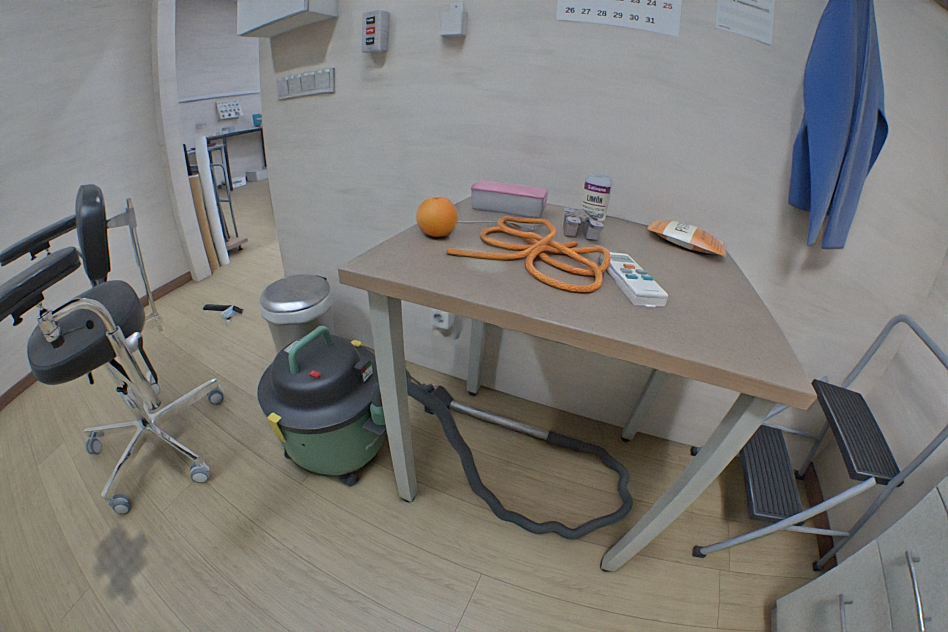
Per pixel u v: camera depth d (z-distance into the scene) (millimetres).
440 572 764
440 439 1142
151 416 922
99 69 901
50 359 477
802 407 320
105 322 514
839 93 368
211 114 3981
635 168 777
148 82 1220
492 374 1319
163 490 808
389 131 976
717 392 977
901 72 283
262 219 3113
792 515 608
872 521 494
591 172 828
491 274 513
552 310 437
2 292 265
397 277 490
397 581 733
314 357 856
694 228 694
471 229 681
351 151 1061
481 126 873
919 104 289
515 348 1214
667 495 560
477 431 1180
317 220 1273
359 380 884
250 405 1180
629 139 746
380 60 859
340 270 509
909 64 253
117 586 496
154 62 1169
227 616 558
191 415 1089
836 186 479
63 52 649
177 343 1435
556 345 1142
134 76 1120
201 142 1704
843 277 632
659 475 1022
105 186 1236
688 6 506
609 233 733
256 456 998
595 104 733
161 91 1273
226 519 791
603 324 416
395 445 770
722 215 736
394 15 767
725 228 747
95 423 935
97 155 1121
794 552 689
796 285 716
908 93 298
